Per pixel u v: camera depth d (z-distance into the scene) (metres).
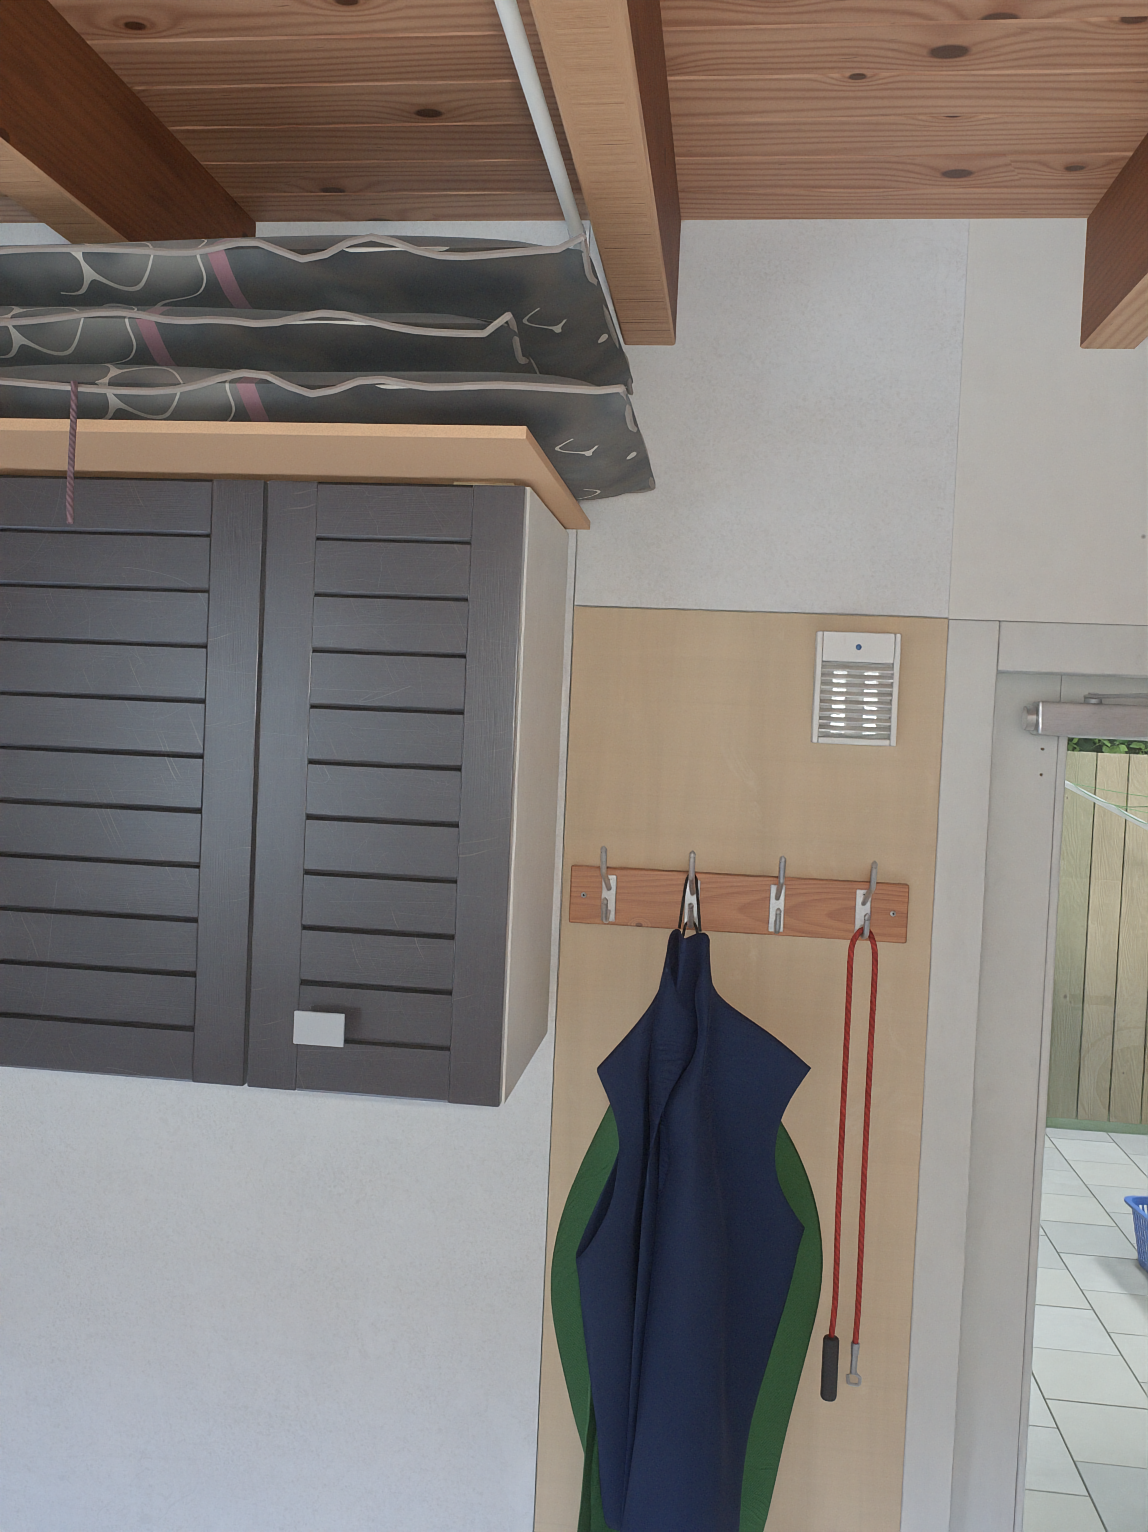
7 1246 1.863
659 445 1.713
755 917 1.698
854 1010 1.703
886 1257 1.707
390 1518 1.803
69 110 1.280
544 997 1.708
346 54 1.309
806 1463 1.728
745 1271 1.666
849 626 1.690
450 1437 1.789
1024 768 1.734
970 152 1.467
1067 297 1.644
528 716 1.460
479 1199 1.774
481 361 1.265
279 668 1.415
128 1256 1.840
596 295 1.297
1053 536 1.654
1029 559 1.659
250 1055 1.432
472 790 1.392
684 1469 1.518
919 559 1.676
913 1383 1.708
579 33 0.942
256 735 1.424
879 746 1.689
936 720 1.679
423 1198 1.784
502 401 1.189
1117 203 1.504
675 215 1.577
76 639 1.446
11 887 1.462
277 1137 1.807
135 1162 1.835
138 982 1.446
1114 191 1.519
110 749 1.444
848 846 1.698
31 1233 1.858
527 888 1.514
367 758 1.406
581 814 1.741
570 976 1.749
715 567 1.709
